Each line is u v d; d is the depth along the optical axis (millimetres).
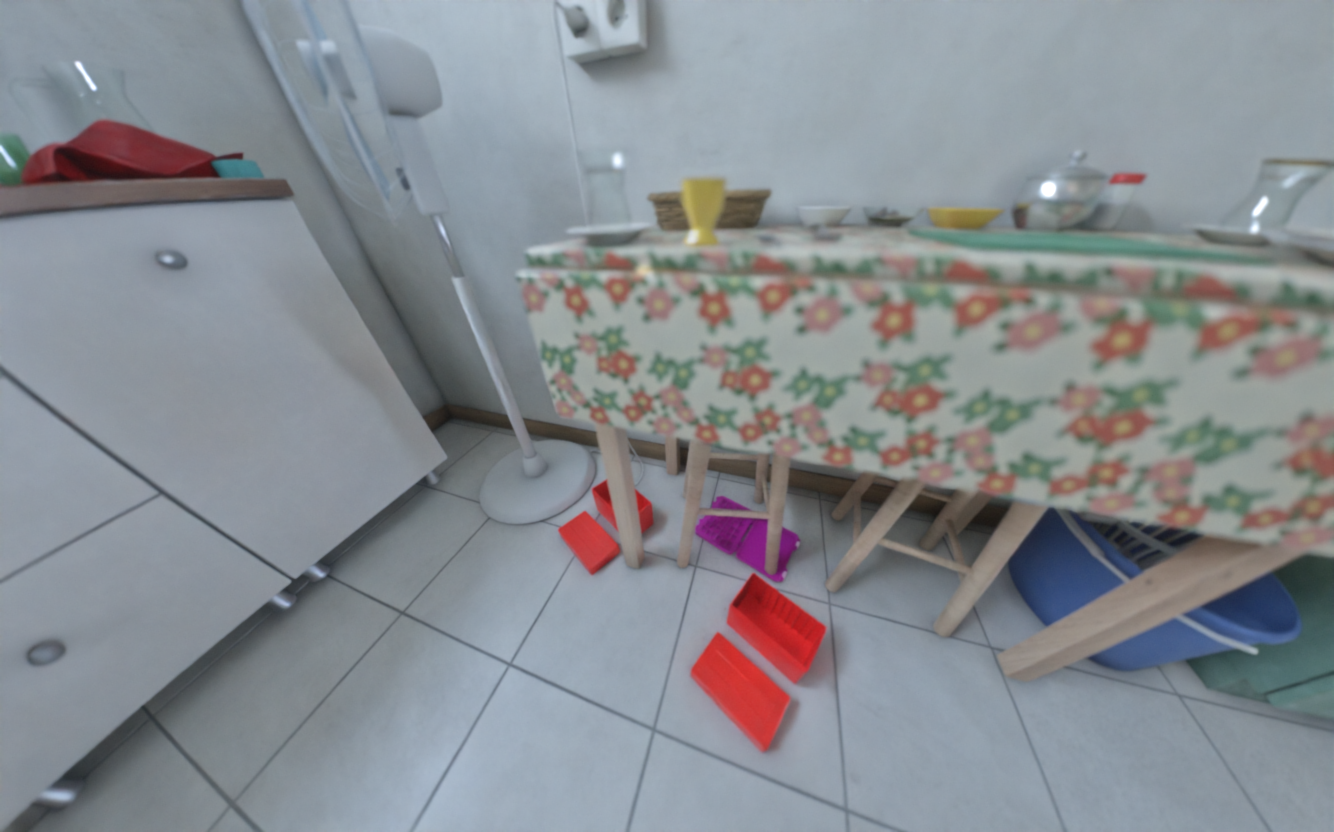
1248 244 337
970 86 438
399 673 622
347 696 590
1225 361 203
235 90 680
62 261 376
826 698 575
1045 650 521
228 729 544
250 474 595
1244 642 429
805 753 517
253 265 554
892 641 647
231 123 686
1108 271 214
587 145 635
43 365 376
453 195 787
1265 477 233
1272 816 412
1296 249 251
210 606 563
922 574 761
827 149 529
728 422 374
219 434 548
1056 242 293
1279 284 187
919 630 662
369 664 634
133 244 429
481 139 687
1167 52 361
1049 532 657
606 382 396
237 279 538
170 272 467
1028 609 684
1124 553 629
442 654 649
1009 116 442
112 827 435
